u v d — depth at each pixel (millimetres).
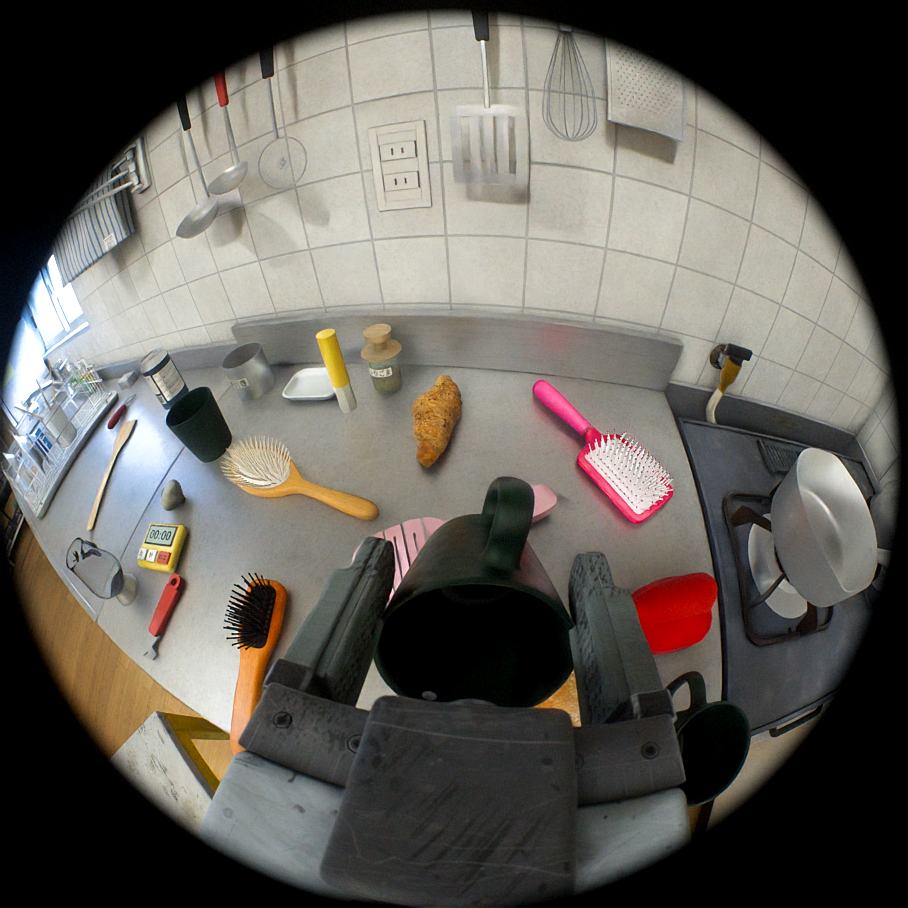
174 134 215
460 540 156
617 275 379
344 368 438
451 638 185
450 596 214
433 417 412
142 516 386
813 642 196
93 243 282
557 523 354
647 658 76
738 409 469
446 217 368
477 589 212
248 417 504
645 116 169
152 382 476
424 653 164
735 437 419
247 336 551
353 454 435
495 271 419
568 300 429
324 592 105
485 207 348
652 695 63
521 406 475
